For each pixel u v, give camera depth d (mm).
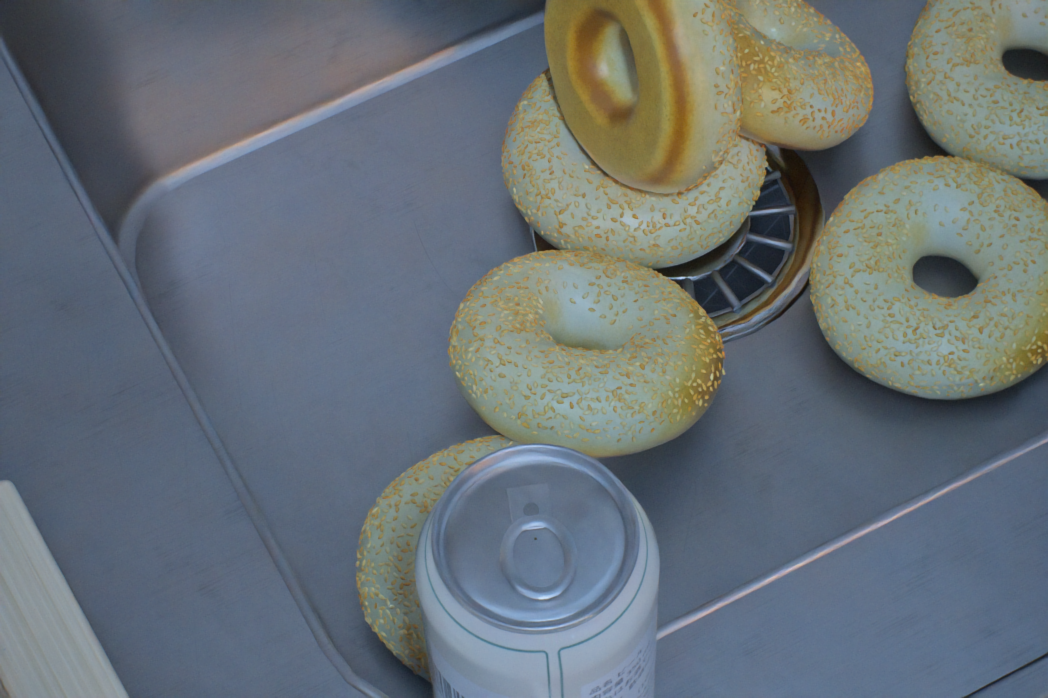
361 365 1026
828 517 986
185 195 1071
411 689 955
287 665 783
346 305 1041
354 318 1038
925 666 776
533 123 1039
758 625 784
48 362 839
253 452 1008
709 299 1036
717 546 981
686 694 774
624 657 679
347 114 1089
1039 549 794
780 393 1014
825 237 1017
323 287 1046
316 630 787
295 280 1048
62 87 988
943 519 800
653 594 675
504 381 946
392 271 1048
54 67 978
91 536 807
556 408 939
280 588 796
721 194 1022
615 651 670
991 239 1008
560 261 1000
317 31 1053
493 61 1101
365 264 1051
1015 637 780
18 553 791
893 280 998
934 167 1021
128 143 1046
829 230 1015
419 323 1035
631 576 665
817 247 1018
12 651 775
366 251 1054
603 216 1017
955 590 788
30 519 798
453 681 695
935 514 801
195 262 1054
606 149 1002
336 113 1089
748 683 775
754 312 1032
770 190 1062
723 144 968
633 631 671
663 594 972
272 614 791
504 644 661
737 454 1001
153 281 1050
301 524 991
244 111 1069
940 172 1019
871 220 1009
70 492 815
